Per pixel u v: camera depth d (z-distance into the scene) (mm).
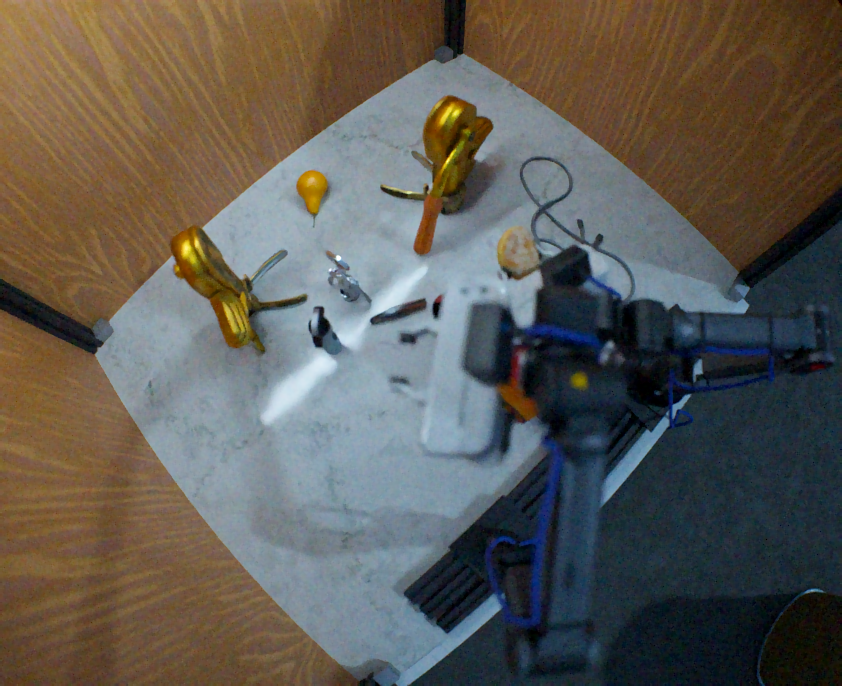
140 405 941
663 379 765
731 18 530
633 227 1021
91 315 932
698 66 675
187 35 618
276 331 976
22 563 340
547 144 1085
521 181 1056
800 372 541
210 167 924
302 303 990
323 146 1097
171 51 621
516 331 431
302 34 806
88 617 375
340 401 936
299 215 1046
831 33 384
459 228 1026
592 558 391
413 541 862
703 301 971
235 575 792
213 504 885
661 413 869
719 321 554
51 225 678
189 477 900
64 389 722
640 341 580
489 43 1071
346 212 1044
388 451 908
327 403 935
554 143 1086
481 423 478
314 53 875
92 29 466
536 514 840
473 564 814
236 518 878
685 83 733
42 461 514
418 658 798
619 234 1017
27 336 697
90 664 317
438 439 484
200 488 894
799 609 1414
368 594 836
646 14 668
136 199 820
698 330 562
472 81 1146
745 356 638
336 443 914
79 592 395
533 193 1047
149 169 792
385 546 861
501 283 518
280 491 892
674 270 992
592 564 392
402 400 933
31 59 416
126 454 786
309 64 893
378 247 1019
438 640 808
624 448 866
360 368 952
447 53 1136
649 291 979
